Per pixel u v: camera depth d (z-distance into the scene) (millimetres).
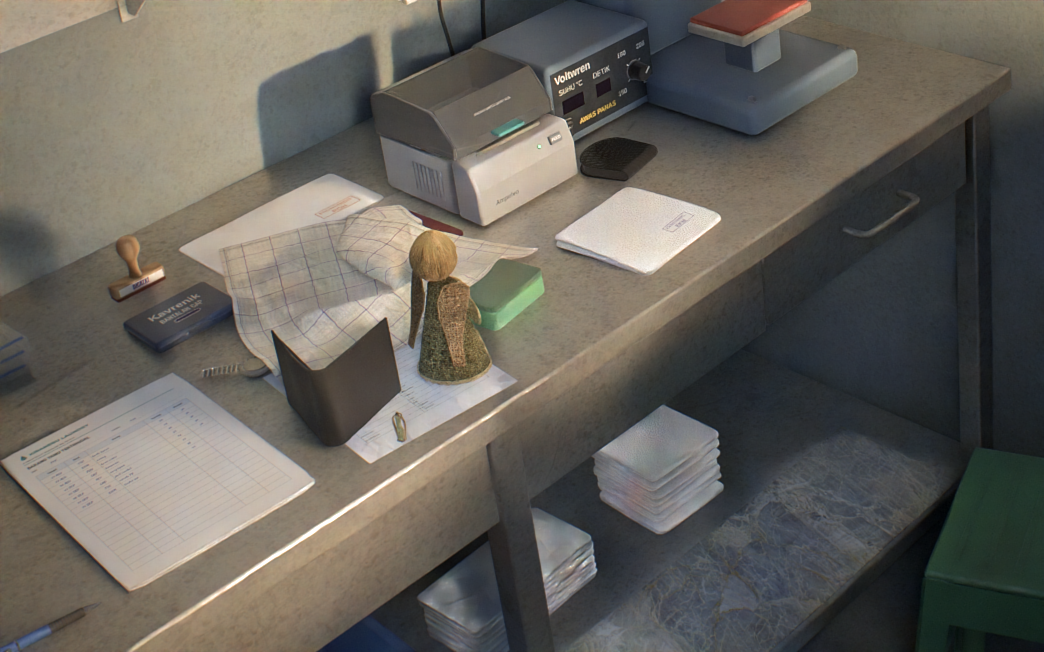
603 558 2509
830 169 2150
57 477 1675
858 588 2423
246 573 1526
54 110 2040
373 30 2393
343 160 2299
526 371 1791
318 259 2037
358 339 1861
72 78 2050
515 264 1938
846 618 2650
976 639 2505
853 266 2827
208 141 2222
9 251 2034
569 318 1880
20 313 1992
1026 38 2401
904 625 2623
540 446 1841
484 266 1969
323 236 2097
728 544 2510
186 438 1721
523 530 1835
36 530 1605
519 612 1866
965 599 2081
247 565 1535
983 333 2532
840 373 2952
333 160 2302
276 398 1783
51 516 1618
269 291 1981
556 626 2382
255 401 1781
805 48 2397
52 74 2028
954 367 2749
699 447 2563
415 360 1827
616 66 2304
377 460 1668
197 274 2044
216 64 2206
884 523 2522
